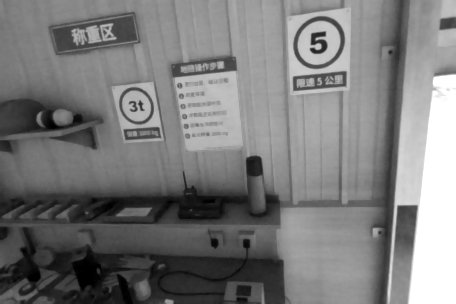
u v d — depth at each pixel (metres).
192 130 1.211
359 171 1.149
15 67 1.280
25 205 1.373
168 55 1.147
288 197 1.244
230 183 1.276
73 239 1.546
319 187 1.203
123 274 1.321
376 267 1.254
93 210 1.262
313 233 1.260
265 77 1.103
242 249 1.358
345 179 1.155
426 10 0.865
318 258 1.295
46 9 1.183
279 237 1.299
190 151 1.244
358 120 1.086
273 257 1.281
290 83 1.075
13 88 1.334
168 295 1.173
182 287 1.210
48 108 1.332
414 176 1.027
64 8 1.167
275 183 1.235
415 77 0.927
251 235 1.283
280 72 1.087
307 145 1.156
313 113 1.112
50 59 1.251
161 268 1.321
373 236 1.189
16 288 1.319
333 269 1.298
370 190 1.165
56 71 1.248
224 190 1.293
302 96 1.099
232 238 1.349
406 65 0.922
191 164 1.283
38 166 1.452
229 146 1.202
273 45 1.061
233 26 1.053
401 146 1.003
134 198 1.359
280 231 1.288
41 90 1.309
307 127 1.133
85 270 1.219
